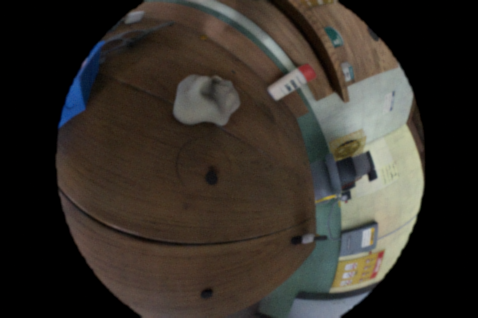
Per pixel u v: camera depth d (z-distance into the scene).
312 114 0.596
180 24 0.152
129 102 0.068
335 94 0.422
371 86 0.242
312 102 0.517
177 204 0.085
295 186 0.267
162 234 0.065
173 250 0.065
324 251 0.722
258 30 0.229
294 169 0.295
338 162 0.565
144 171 0.072
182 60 0.133
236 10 0.141
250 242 0.122
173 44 0.124
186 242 0.076
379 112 0.350
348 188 0.612
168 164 0.090
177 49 0.129
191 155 0.109
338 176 0.509
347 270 0.361
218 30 0.213
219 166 0.130
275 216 0.173
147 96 0.085
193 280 0.059
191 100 0.108
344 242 0.540
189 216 0.088
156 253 0.053
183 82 0.109
